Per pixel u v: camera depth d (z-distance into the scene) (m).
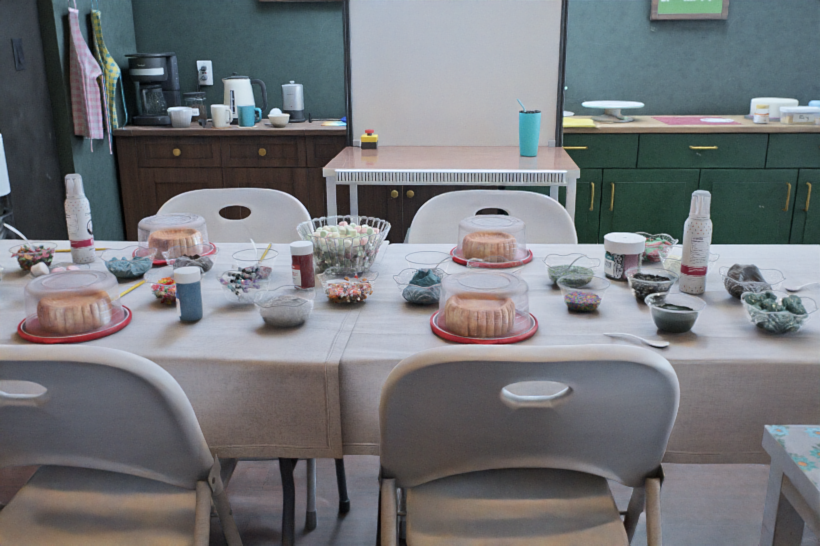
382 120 3.478
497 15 3.315
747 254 1.952
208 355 1.366
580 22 3.855
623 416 1.198
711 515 2.169
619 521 1.417
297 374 1.333
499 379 1.134
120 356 1.147
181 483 1.343
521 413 1.171
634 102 3.809
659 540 1.315
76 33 3.258
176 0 3.904
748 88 3.912
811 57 3.857
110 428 1.219
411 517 1.432
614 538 1.375
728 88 3.916
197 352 1.379
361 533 2.103
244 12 3.907
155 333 1.468
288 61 3.968
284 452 1.387
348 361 1.343
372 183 2.947
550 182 2.858
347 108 3.444
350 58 3.381
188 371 1.361
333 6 3.881
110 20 3.673
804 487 0.929
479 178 2.872
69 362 1.131
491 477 1.560
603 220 3.683
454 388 1.157
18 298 1.668
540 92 3.394
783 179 3.593
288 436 1.375
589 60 3.905
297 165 3.691
